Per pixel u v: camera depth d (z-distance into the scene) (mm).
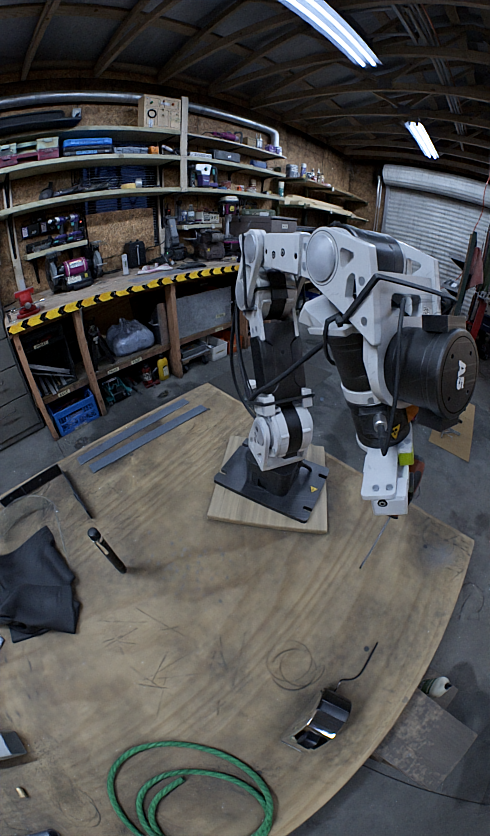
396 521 437
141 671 244
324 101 2025
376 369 173
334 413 1992
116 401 2050
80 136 1195
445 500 1346
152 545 402
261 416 428
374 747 150
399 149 3005
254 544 413
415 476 267
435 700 424
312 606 330
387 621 298
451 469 1534
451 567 349
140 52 929
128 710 195
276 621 314
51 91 809
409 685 214
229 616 320
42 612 264
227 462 524
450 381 138
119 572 358
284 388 383
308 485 483
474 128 1812
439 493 1391
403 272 190
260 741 177
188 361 2331
